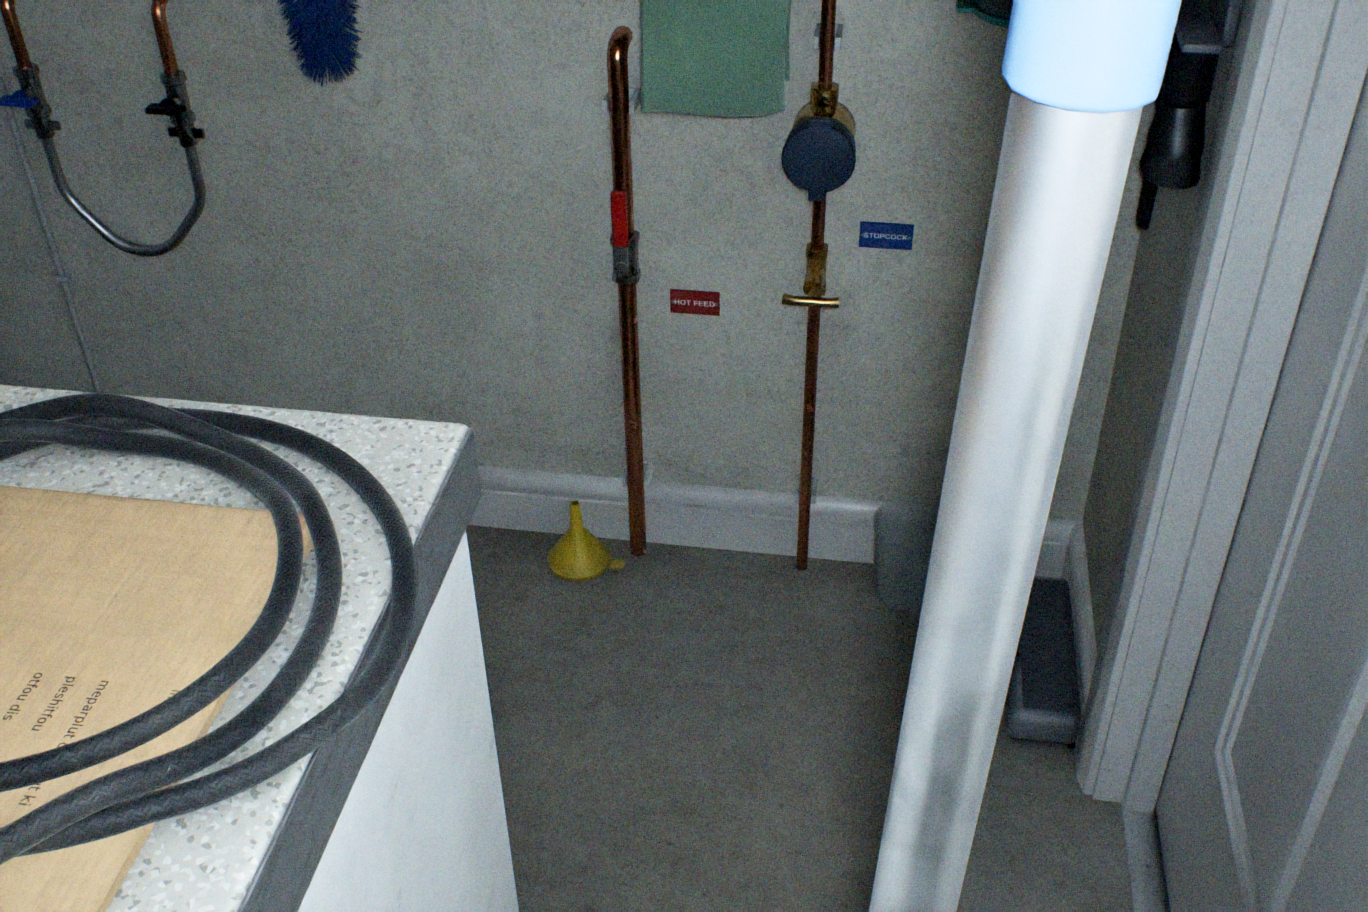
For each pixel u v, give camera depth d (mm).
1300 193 1077
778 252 1615
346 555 514
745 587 1818
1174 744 1449
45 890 394
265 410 590
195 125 1645
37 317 1859
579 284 1686
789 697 1661
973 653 310
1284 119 1057
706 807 1533
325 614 477
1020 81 240
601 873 1466
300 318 1787
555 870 1471
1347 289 1024
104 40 1599
